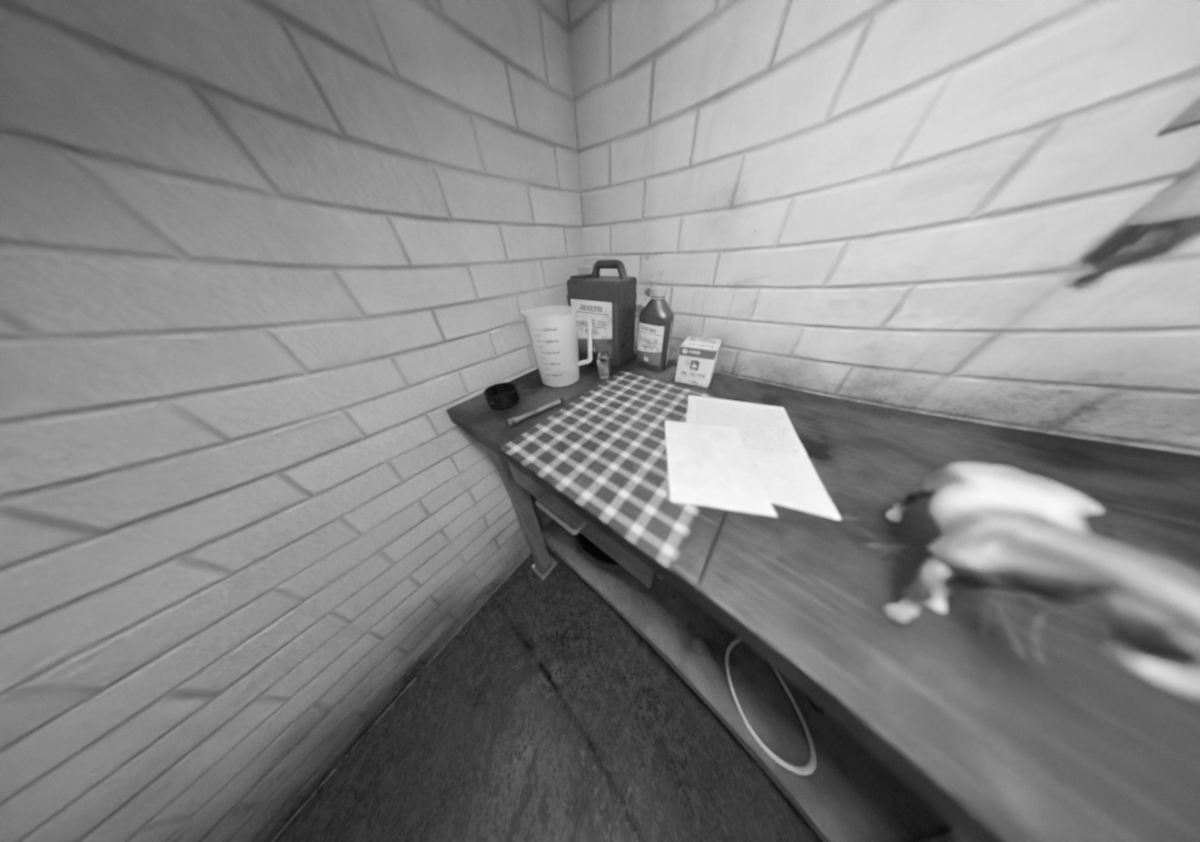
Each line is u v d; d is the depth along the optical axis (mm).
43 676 437
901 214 461
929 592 250
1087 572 195
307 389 467
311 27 398
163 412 397
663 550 323
